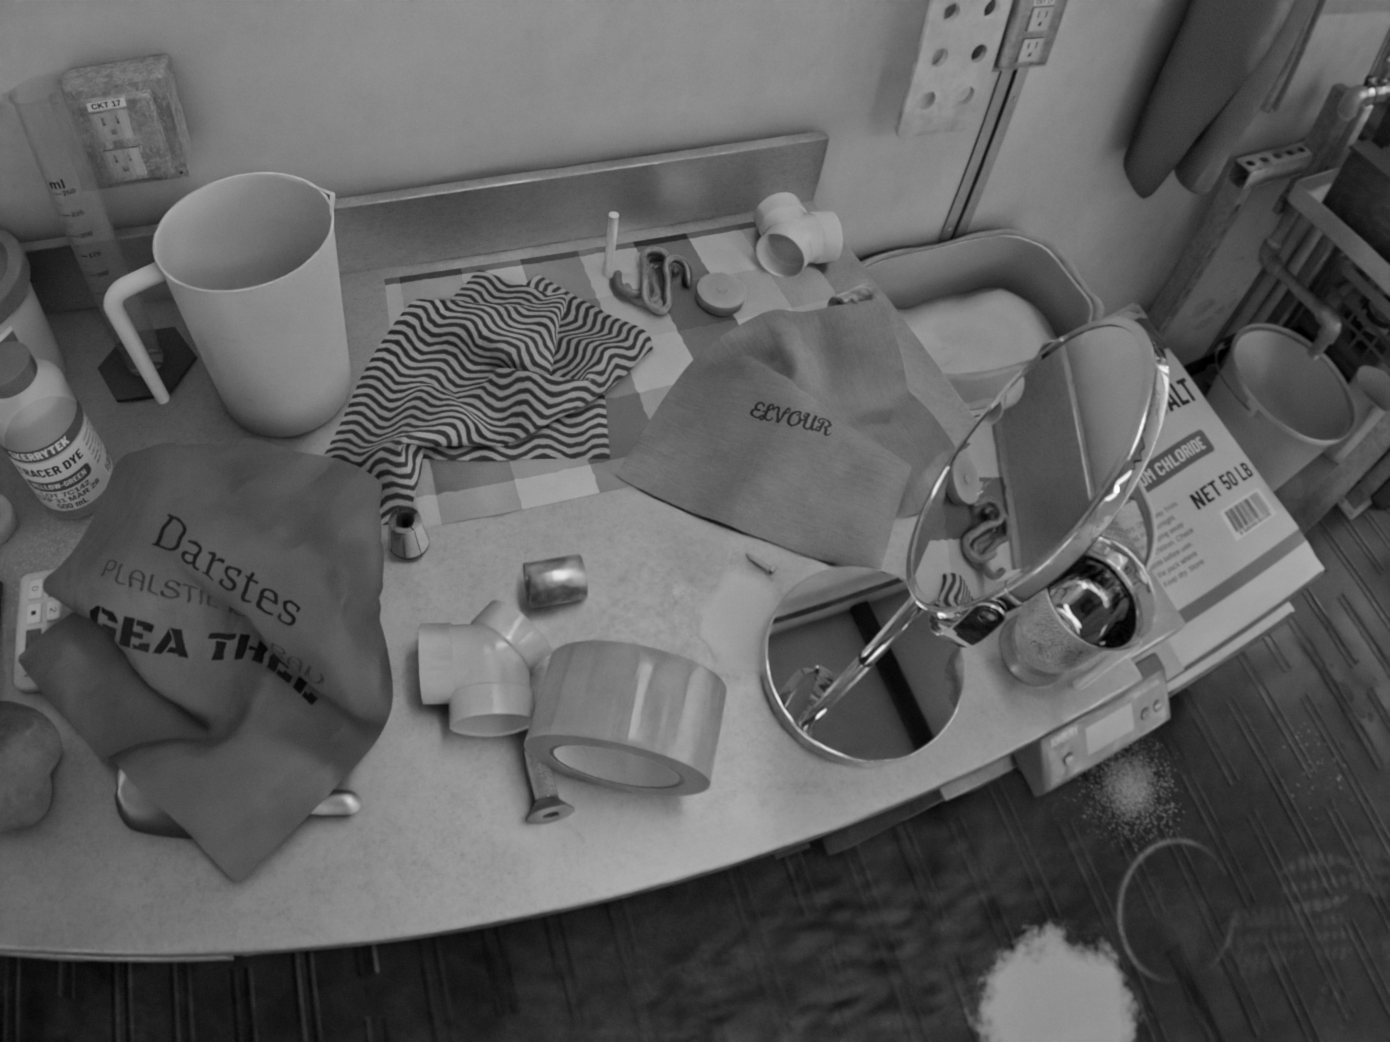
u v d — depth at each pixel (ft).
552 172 2.707
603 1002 2.699
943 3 2.371
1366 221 2.614
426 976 2.860
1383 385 3.611
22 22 2.156
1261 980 1.803
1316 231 4.075
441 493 2.084
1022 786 3.166
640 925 2.989
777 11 2.538
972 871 2.876
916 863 2.988
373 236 2.714
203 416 2.326
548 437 2.203
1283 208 3.521
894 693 1.484
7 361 1.803
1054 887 2.674
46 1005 2.615
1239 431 3.624
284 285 1.886
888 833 3.149
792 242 2.743
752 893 3.038
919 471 1.935
